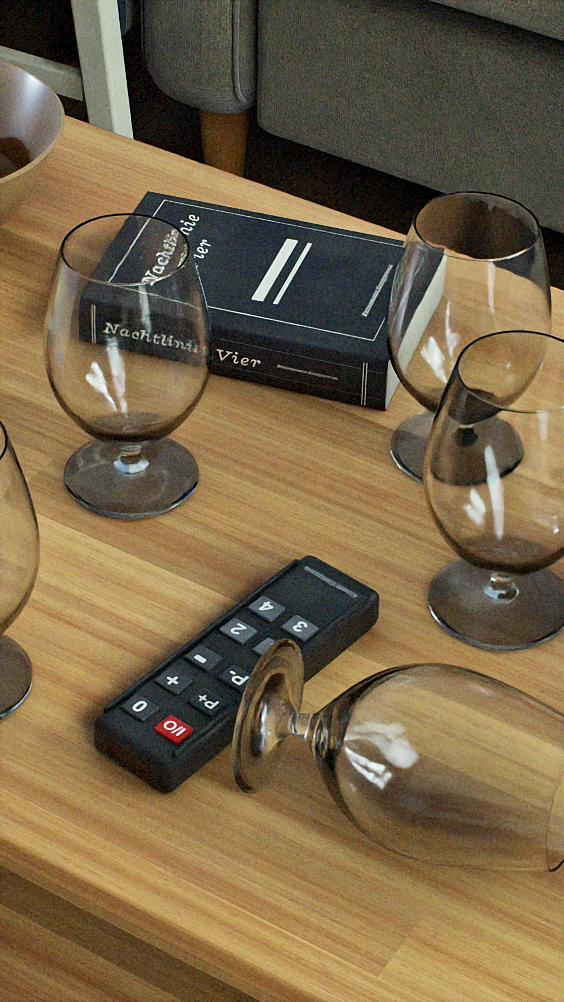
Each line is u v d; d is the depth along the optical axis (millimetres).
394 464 1283
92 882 1046
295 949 1017
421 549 1228
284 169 2319
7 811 1077
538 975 1008
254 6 2077
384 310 1336
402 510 1253
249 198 1494
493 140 2001
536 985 1004
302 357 1313
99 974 1338
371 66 2029
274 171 2316
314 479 1272
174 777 1079
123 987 1331
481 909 1037
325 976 1006
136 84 2446
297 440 1298
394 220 2250
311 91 2082
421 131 2038
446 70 1987
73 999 1323
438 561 1220
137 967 1342
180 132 2371
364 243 1391
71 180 1507
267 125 2133
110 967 1342
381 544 1230
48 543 1226
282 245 1387
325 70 2060
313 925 1028
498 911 1036
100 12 1996
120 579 1204
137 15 2180
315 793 1089
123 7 2153
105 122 2064
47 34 2527
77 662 1155
